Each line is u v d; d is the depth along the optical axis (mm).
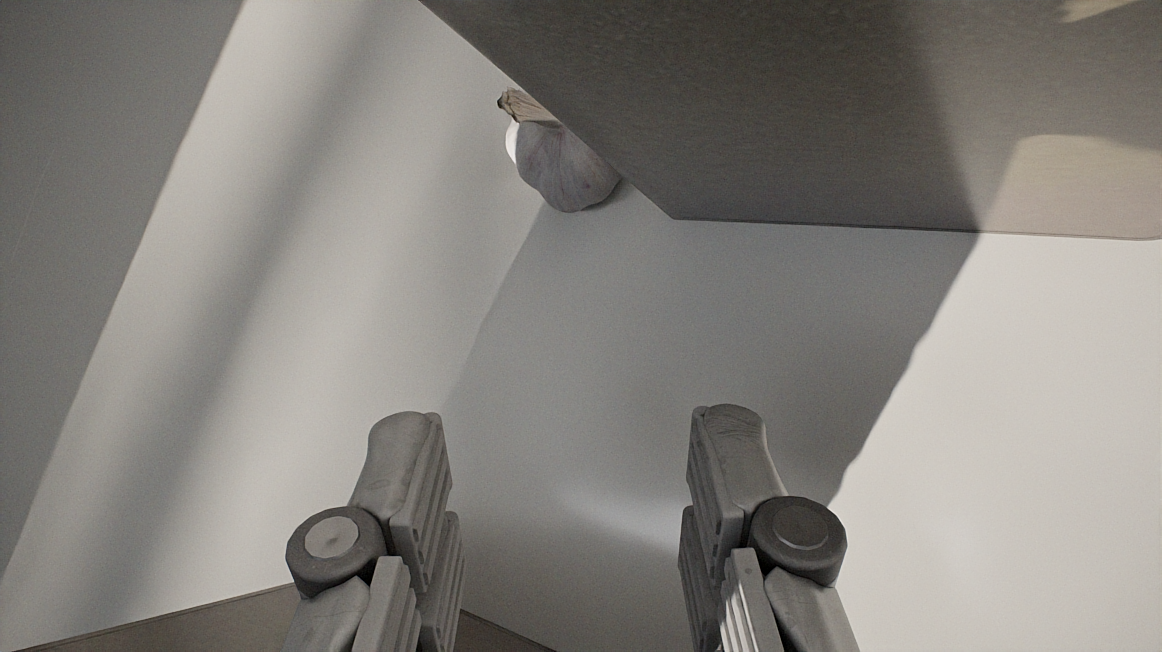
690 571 145
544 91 182
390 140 369
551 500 310
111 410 442
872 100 158
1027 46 126
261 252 400
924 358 255
